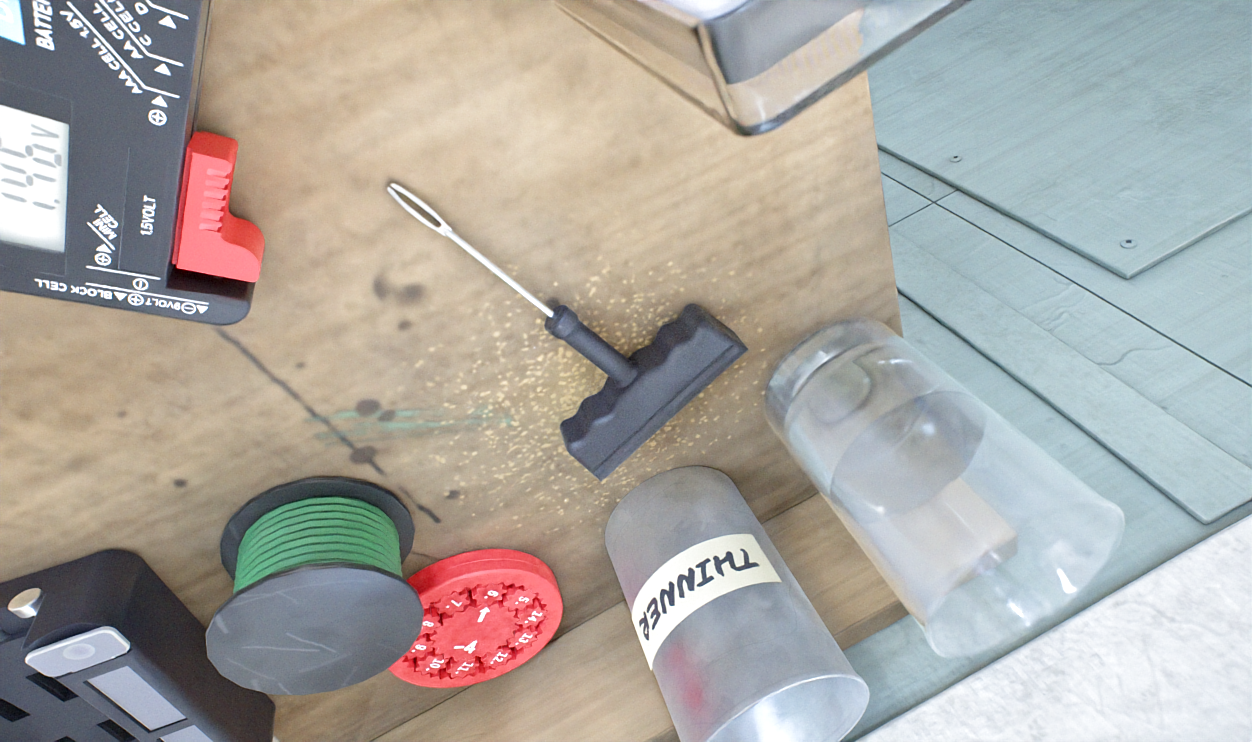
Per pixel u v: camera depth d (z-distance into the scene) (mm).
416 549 294
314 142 195
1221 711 254
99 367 209
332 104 191
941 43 710
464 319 241
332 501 257
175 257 181
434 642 311
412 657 312
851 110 246
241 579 237
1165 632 275
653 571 288
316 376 234
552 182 224
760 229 261
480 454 277
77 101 152
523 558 313
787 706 296
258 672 241
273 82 183
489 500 293
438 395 255
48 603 229
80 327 201
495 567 300
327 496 259
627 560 304
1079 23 636
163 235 172
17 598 231
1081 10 651
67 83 150
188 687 255
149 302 180
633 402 261
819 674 241
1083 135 523
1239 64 519
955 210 523
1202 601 279
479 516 296
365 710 344
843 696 279
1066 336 410
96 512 235
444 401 257
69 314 198
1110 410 363
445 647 315
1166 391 365
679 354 256
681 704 256
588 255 243
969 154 555
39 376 205
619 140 223
